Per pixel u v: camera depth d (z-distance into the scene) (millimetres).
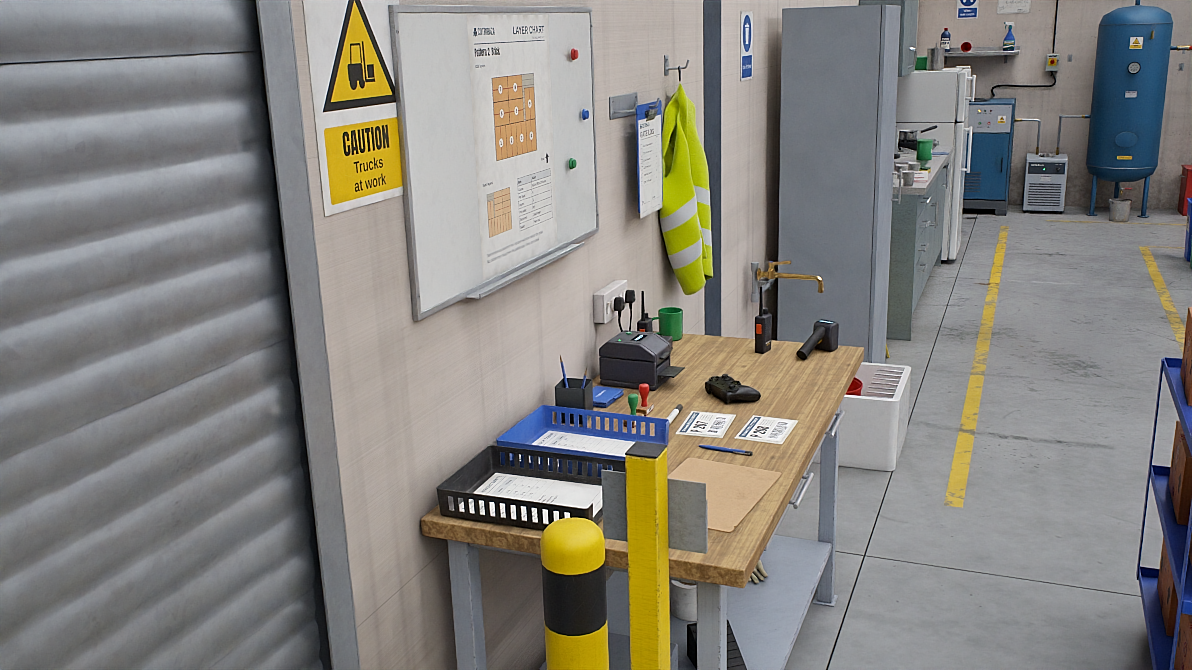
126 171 1421
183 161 1515
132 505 1483
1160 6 9801
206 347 1579
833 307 5013
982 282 7655
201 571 1620
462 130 2304
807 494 4328
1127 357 5896
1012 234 9281
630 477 1561
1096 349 6054
